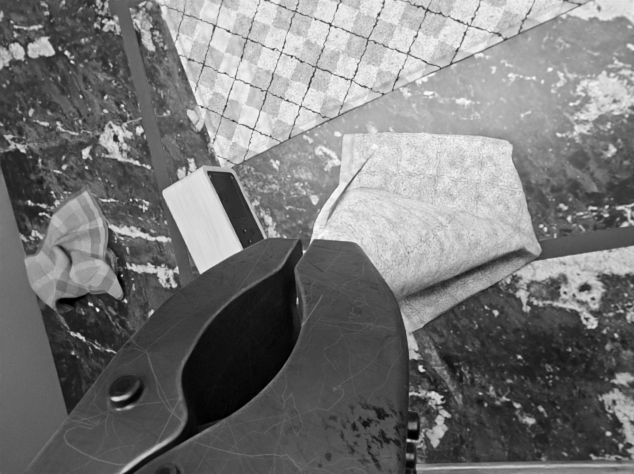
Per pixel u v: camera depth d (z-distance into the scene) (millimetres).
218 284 111
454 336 430
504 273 395
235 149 473
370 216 218
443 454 447
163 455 70
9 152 574
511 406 422
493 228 315
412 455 99
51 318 587
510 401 421
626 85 364
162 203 514
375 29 414
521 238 343
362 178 426
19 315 563
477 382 428
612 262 382
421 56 405
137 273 537
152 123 505
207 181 412
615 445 399
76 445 73
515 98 389
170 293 525
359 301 101
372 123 429
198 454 70
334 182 448
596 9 364
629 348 386
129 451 71
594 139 375
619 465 392
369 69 420
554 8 369
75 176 547
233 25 457
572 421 407
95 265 531
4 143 575
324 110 438
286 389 79
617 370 391
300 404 76
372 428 71
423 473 438
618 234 378
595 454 405
